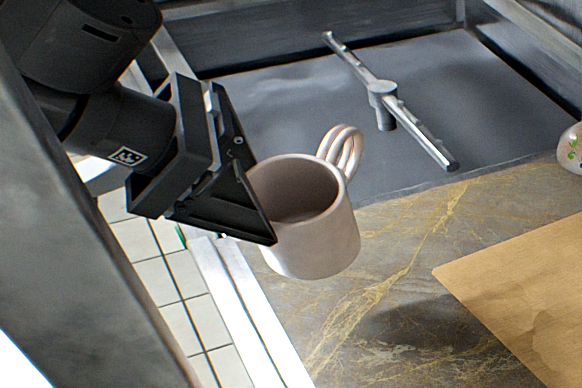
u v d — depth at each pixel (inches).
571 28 45.53
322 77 50.82
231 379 67.14
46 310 8.04
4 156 6.60
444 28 56.50
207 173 19.88
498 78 51.04
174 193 19.59
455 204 33.53
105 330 8.62
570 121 47.31
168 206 19.93
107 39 16.04
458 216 32.93
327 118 47.18
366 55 53.10
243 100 48.58
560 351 27.40
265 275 30.11
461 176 35.14
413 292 29.53
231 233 22.04
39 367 8.61
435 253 31.18
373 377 26.48
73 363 8.78
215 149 19.51
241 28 49.64
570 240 31.82
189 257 78.49
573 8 44.47
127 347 8.97
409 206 33.38
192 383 10.13
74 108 17.87
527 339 27.78
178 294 74.72
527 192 34.23
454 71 51.64
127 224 82.17
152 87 49.91
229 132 20.11
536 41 45.22
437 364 26.94
